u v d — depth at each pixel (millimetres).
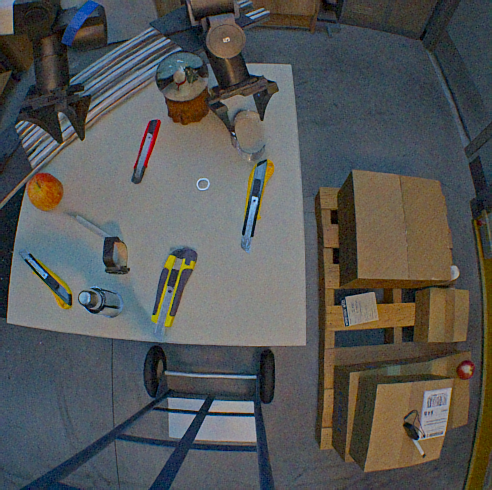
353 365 1050
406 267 955
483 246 1242
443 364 955
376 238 980
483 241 1242
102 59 649
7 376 1202
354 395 897
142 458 1126
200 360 1227
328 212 1246
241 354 1230
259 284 546
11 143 583
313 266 1305
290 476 1100
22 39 1486
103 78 634
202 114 602
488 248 1187
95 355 1234
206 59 1582
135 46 666
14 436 1126
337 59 1574
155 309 523
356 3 1457
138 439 612
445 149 1432
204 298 542
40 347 1240
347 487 1072
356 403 883
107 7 1318
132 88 630
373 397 763
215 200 582
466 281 1268
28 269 560
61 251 567
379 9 1465
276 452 1130
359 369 947
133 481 1096
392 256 965
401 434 716
